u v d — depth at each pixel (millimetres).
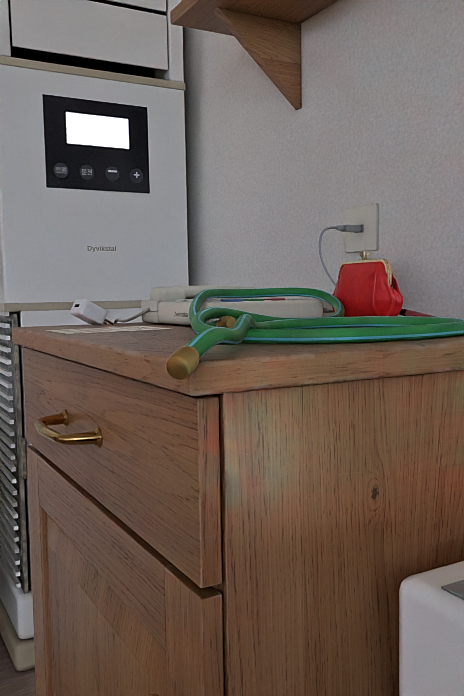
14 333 991
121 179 1426
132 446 611
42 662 997
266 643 526
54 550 904
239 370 485
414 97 942
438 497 605
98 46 1389
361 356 538
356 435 556
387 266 894
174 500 533
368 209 1028
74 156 1376
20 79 1319
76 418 769
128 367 574
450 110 887
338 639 560
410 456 586
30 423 985
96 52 1388
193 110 1543
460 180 879
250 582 515
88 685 787
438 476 603
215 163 1464
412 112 947
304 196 1182
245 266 1375
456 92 877
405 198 967
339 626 560
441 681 459
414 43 937
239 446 503
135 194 1445
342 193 1090
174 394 522
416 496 592
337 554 554
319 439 538
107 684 721
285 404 520
